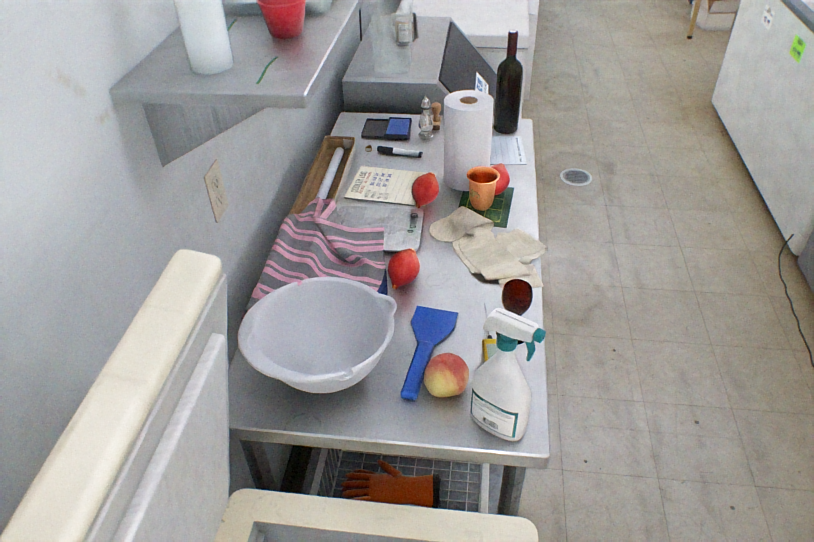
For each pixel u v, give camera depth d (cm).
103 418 58.3
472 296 137.1
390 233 152.0
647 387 228.3
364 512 111.5
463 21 265.3
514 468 115.5
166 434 65.9
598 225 302.6
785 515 189.5
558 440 212.6
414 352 123.1
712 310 257.1
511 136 189.2
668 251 286.5
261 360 106.1
